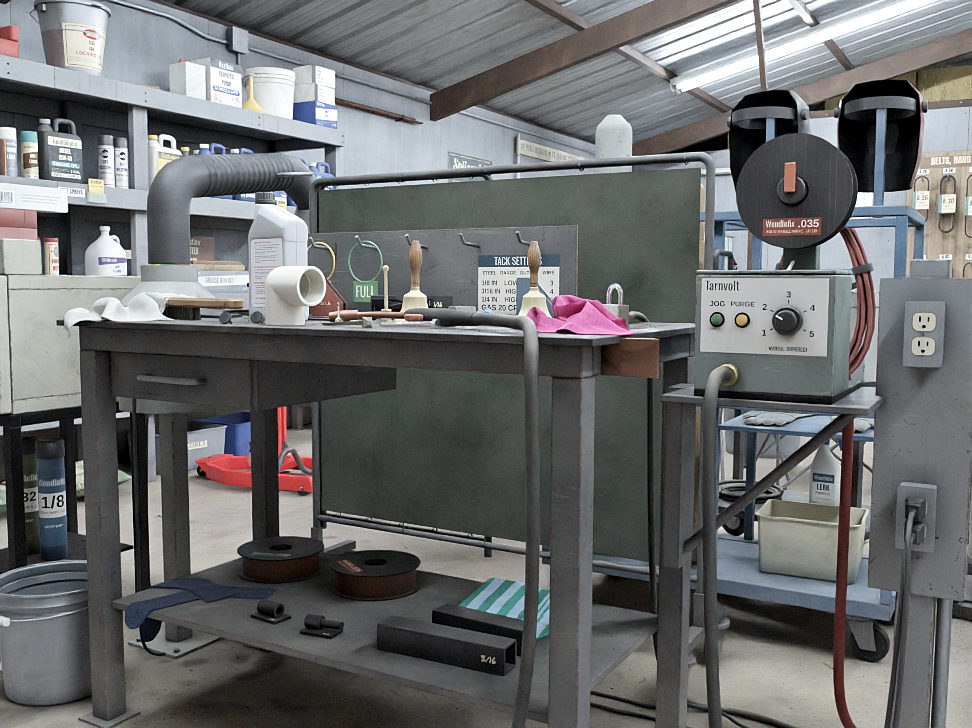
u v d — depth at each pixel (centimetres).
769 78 911.1
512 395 243.4
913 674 157.9
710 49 787.2
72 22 399.4
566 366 137.8
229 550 328.9
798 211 163.1
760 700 211.1
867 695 213.6
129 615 192.7
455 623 176.0
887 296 155.3
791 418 249.5
